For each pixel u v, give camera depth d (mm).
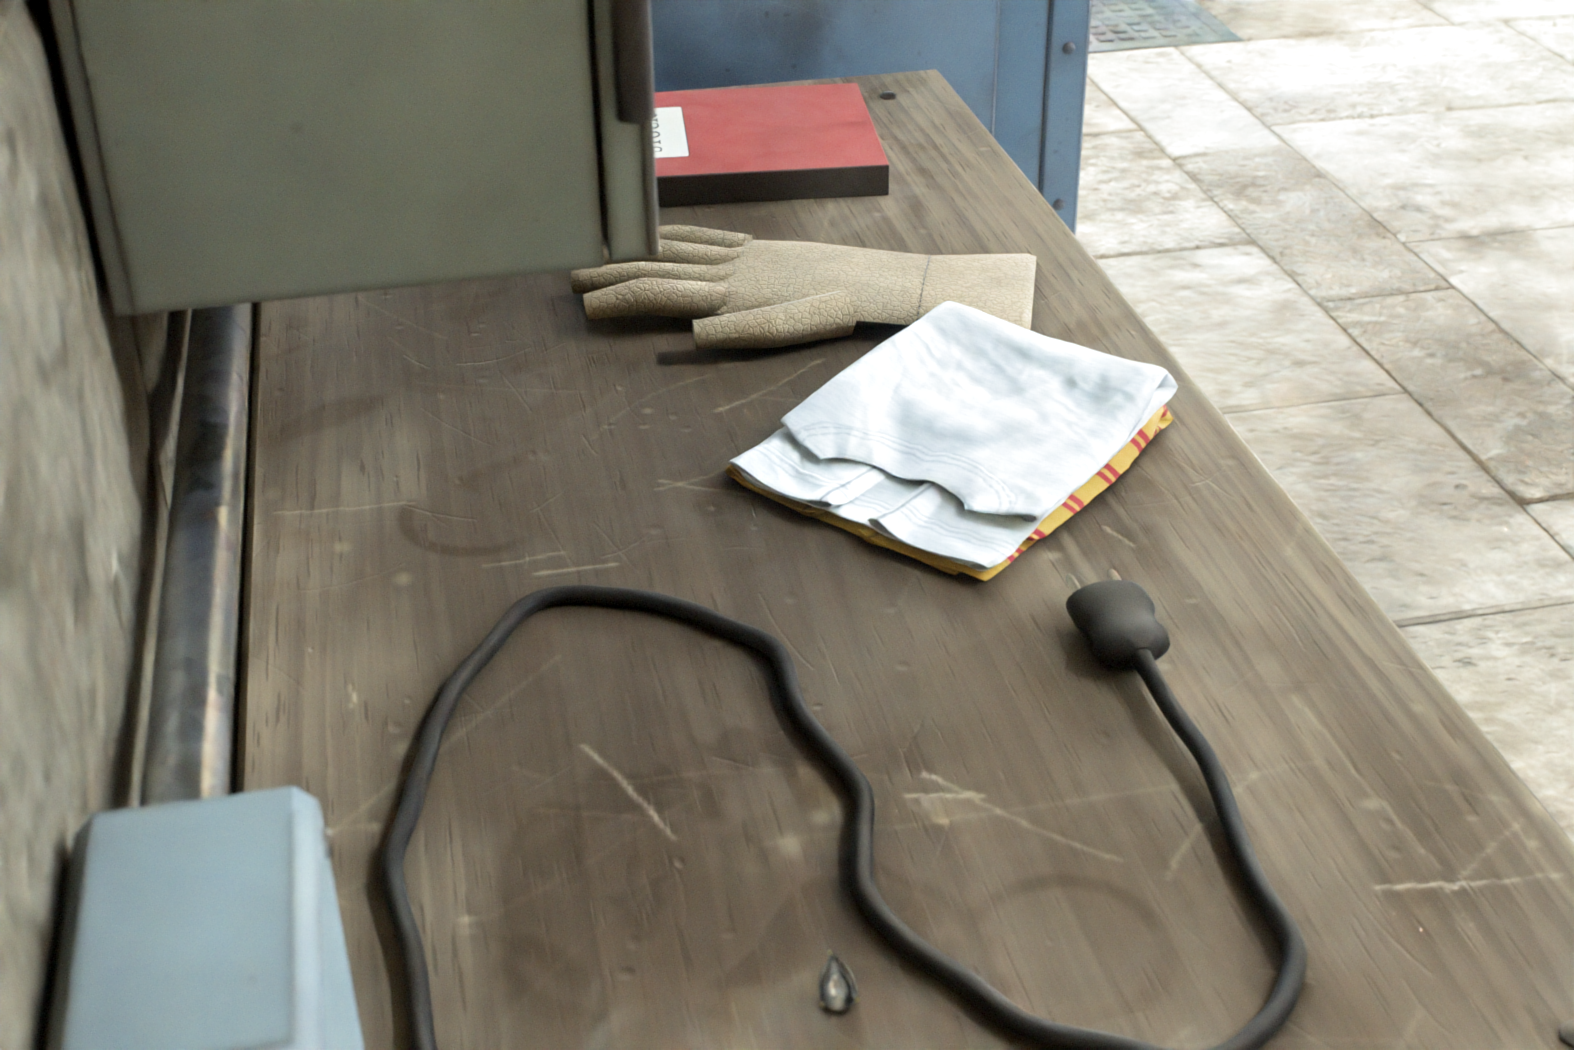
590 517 912
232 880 426
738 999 653
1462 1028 637
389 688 802
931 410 951
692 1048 635
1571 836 2027
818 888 698
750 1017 646
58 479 494
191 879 426
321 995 404
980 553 862
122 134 566
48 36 562
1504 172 3544
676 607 838
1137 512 908
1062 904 689
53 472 489
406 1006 652
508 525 907
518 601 840
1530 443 2715
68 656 479
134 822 443
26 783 418
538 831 726
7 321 459
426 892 699
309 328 1083
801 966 666
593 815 733
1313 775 747
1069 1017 644
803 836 722
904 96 1379
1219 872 702
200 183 578
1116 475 927
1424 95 3884
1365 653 813
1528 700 2223
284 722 784
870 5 1478
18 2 537
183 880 426
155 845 436
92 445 549
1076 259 1145
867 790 732
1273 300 3107
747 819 730
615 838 722
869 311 1056
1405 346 2967
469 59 575
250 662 818
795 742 769
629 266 1091
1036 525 880
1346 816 726
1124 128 3748
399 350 1058
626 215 611
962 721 778
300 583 868
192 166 575
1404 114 3806
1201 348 2970
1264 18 4303
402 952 666
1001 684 798
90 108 560
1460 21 4275
